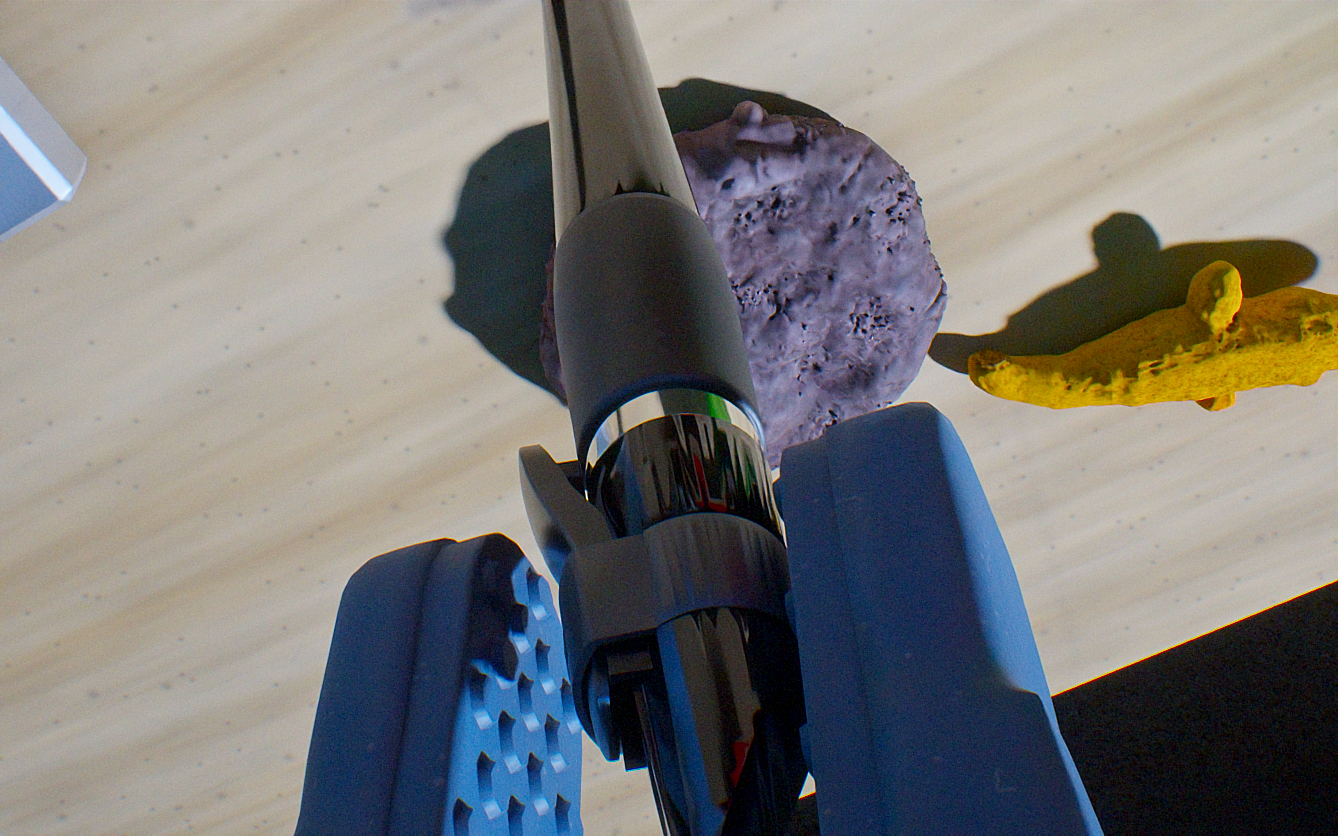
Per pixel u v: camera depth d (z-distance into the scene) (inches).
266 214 8.32
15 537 9.05
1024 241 8.81
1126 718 58.69
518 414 8.99
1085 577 9.89
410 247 8.48
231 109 8.05
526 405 8.97
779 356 8.27
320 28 7.91
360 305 8.60
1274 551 9.94
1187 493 9.68
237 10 7.83
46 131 7.72
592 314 4.38
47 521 9.02
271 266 8.45
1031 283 8.93
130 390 8.70
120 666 9.51
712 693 3.12
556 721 3.74
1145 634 10.14
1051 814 2.54
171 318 8.53
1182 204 8.80
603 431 3.98
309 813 3.19
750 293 8.20
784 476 3.48
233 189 8.24
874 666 2.93
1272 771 60.59
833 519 3.31
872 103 8.36
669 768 3.04
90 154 8.09
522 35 8.02
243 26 7.87
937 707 2.79
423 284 8.58
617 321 4.28
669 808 2.98
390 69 8.04
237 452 8.93
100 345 8.56
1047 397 8.89
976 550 3.14
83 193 8.17
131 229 8.29
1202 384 8.69
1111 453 9.49
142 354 8.61
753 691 3.12
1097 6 8.24
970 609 2.99
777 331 8.22
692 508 3.58
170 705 9.67
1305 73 8.52
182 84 7.97
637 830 10.48
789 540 3.31
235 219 8.31
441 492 9.18
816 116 8.36
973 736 2.71
